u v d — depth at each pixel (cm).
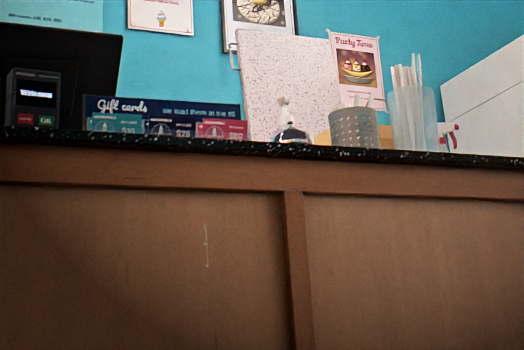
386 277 176.3
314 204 175.5
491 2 568.7
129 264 154.6
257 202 170.2
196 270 159.5
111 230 155.5
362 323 169.9
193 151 165.5
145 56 443.7
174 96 442.1
